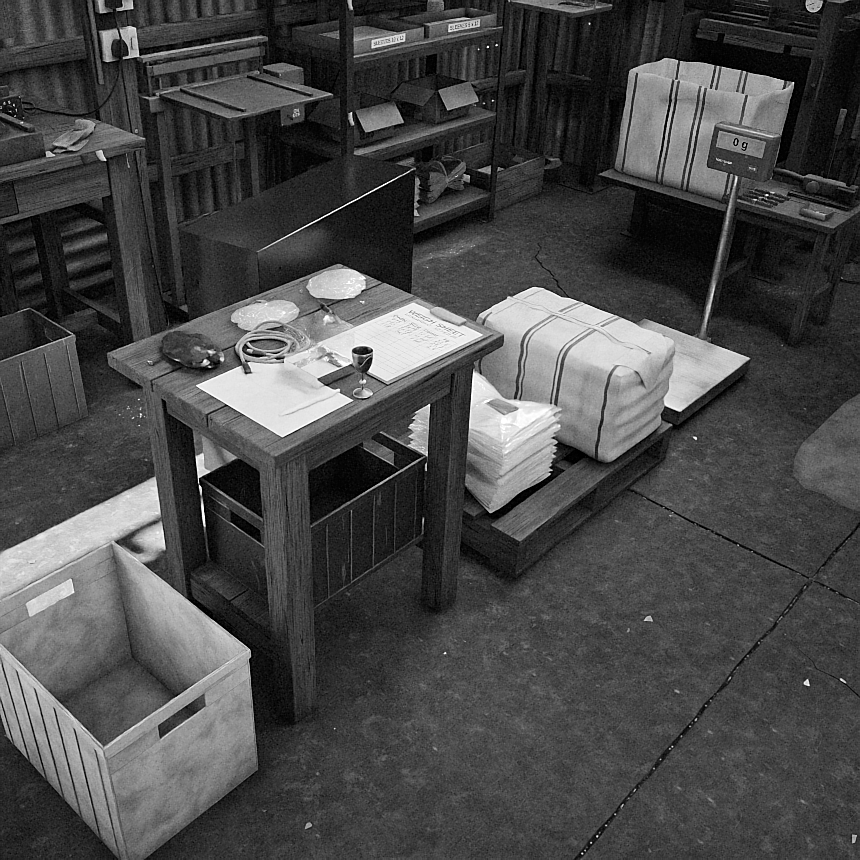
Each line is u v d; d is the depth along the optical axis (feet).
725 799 6.759
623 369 8.818
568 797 6.722
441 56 16.135
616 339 9.204
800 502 9.666
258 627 7.019
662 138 13.026
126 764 5.715
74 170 9.356
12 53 10.654
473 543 8.759
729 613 8.306
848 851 6.462
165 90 10.987
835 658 7.916
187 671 6.963
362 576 7.475
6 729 6.889
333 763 6.882
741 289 13.555
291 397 6.100
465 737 7.113
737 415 10.994
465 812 6.593
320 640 7.864
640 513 9.419
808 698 7.551
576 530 9.164
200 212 13.650
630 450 9.561
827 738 7.235
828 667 7.830
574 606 8.304
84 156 9.199
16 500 9.227
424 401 6.787
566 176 17.663
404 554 8.784
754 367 11.944
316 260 8.866
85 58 11.303
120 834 5.955
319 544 6.870
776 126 12.748
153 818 6.121
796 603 8.442
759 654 7.920
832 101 13.662
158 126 11.189
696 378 11.134
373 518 7.243
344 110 12.383
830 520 9.441
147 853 6.221
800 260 14.803
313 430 5.804
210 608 7.429
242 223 8.544
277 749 6.964
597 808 6.659
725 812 6.672
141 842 6.126
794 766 7.013
